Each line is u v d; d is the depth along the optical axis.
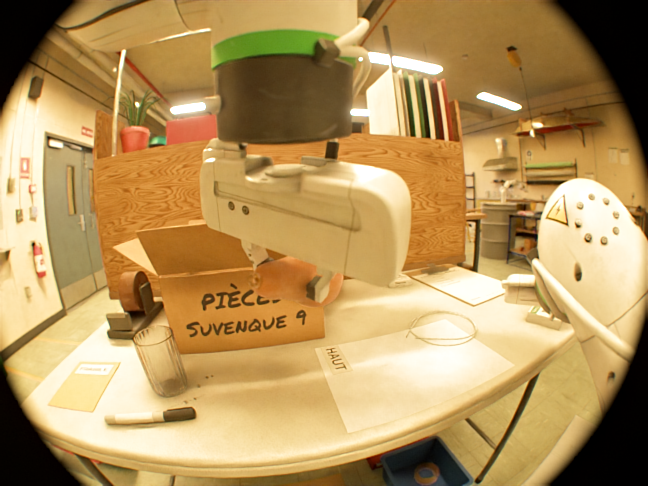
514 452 0.589
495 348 0.366
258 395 0.329
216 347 0.441
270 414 0.290
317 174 0.158
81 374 0.302
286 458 0.220
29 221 1.498
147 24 0.107
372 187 0.142
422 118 0.905
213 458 0.208
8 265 1.163
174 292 0.409
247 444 0.236
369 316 0.572
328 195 0.157
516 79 3.297
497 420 0.798
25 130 1.277
